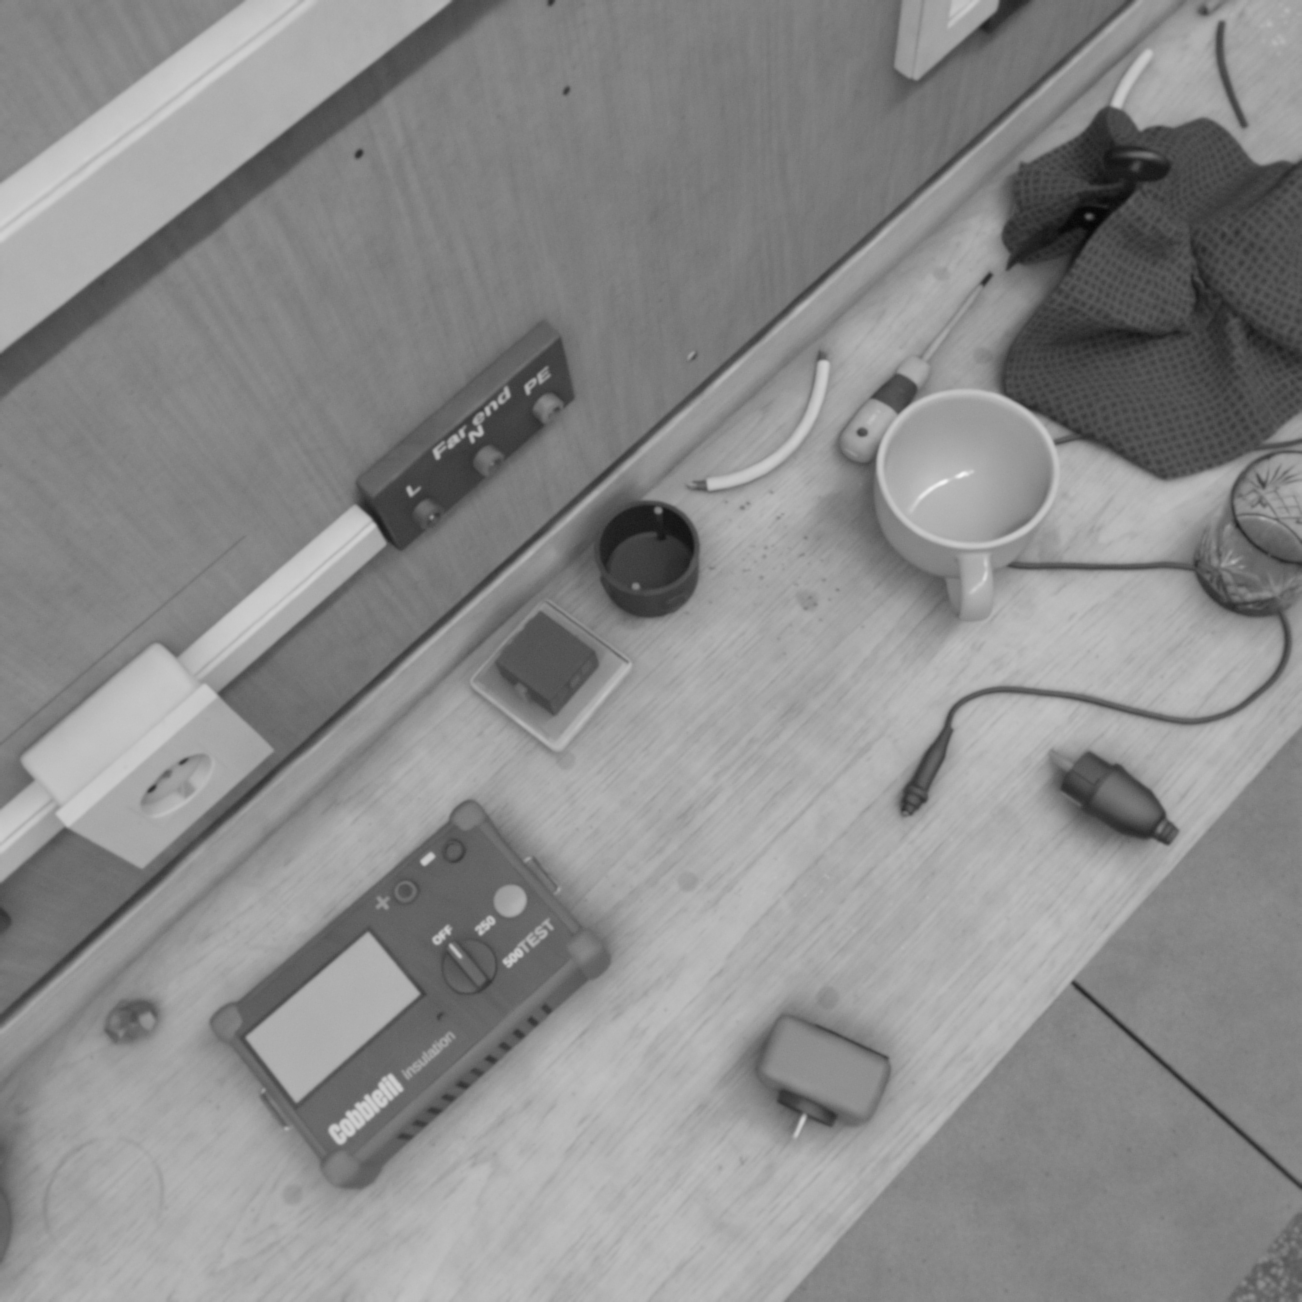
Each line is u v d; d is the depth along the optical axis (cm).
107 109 45.7
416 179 59.3
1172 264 103.3
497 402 73.4
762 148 78.8
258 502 66.5
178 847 84.0
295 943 95.5
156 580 64.8
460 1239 88.5
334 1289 87.9
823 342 109.5
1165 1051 171.1
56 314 50.1
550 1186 89.3
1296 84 115.6
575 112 64.2
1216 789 95.8
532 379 74.4
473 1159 90.1
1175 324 105.0
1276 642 99.2
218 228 53.0
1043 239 104.7
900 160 93.1
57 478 55.7
